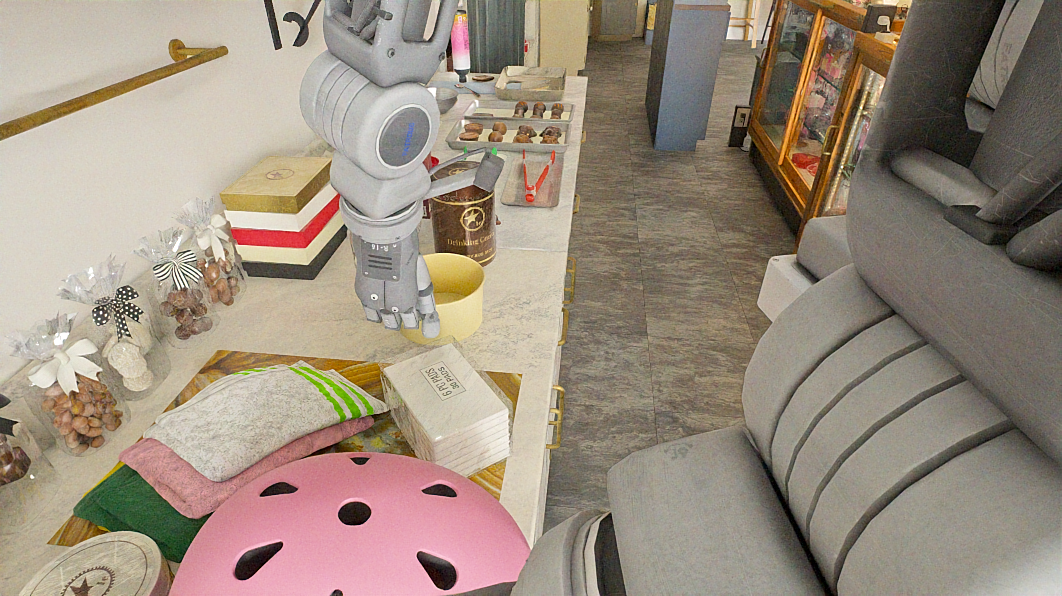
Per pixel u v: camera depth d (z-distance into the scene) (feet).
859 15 7.473
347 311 2.660
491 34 7.881
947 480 0.274
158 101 2.462
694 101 12.310
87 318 2.164
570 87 6.014
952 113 0.319
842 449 0.330
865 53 6.790
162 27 2.456
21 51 1.862
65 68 2.021
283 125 3.470
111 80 2.216
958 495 0.267
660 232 9.676
